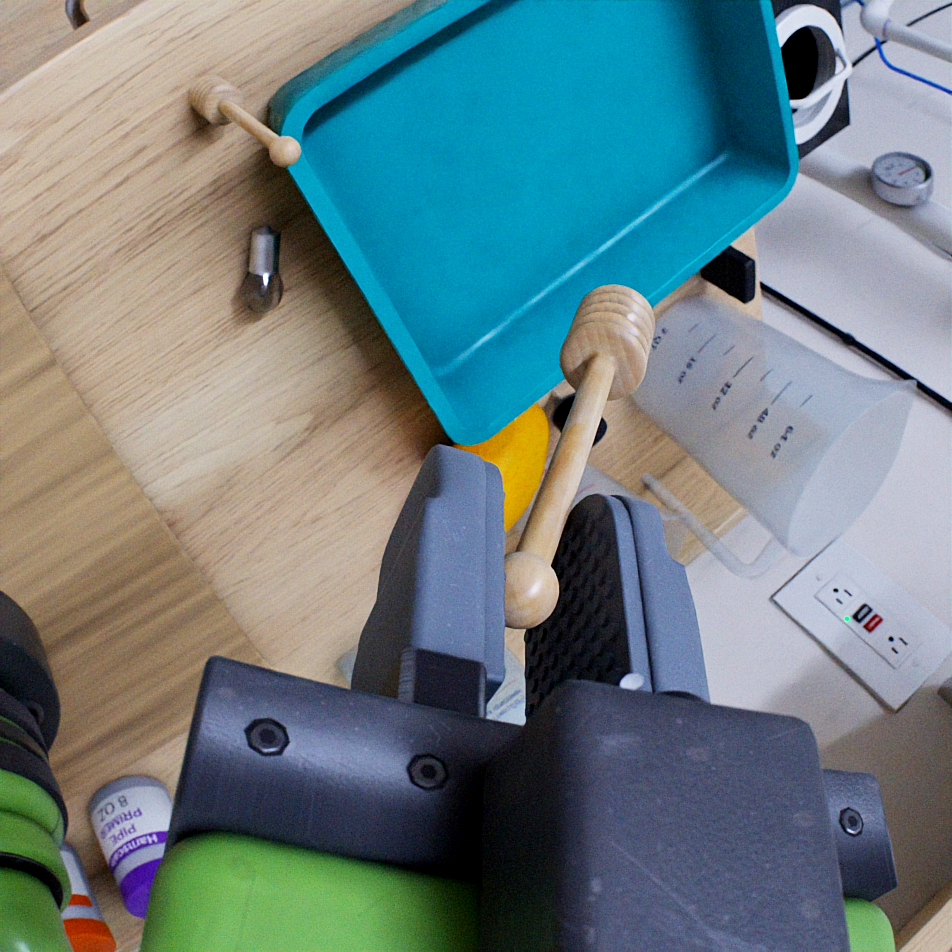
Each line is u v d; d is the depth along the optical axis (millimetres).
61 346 436
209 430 515
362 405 567
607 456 734
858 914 92
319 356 529
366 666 139
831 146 1058
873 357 814
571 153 539
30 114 363
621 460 748
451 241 529
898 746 582
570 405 625
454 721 99
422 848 85
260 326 496
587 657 136
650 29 515
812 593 688
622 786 73
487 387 563
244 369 506
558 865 68
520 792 80
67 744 570
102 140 390
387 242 506
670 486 783
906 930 406
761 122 560
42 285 412
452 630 116
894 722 595
